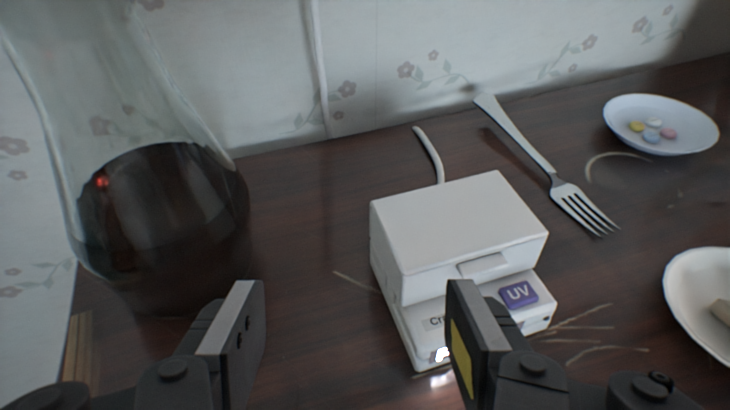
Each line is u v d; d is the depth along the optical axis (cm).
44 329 50.9
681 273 31.2
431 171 40.0
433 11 40.2
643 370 27.7
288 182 39.0
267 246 34.1
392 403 26.2
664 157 41.3
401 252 25.5
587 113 46.0
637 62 53.4
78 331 29.4
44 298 47.9
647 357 28.3
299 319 29.9
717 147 42.2
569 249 34.0
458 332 11.9
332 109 43.6
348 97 43.3
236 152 43.3
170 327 29.5
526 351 9.5
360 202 37.3
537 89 50.9
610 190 38.4
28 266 44.5
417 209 27.8
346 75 41.6
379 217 27.3
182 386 8.4
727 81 49.7
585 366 27.8
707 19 52.4
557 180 38.3
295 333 29.2
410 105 46.4
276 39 37.3
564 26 46.2
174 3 33.1
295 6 36.0
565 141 42.9
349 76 41.8
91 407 8.5
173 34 34.5
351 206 37.0
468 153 41.7
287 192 38.1
